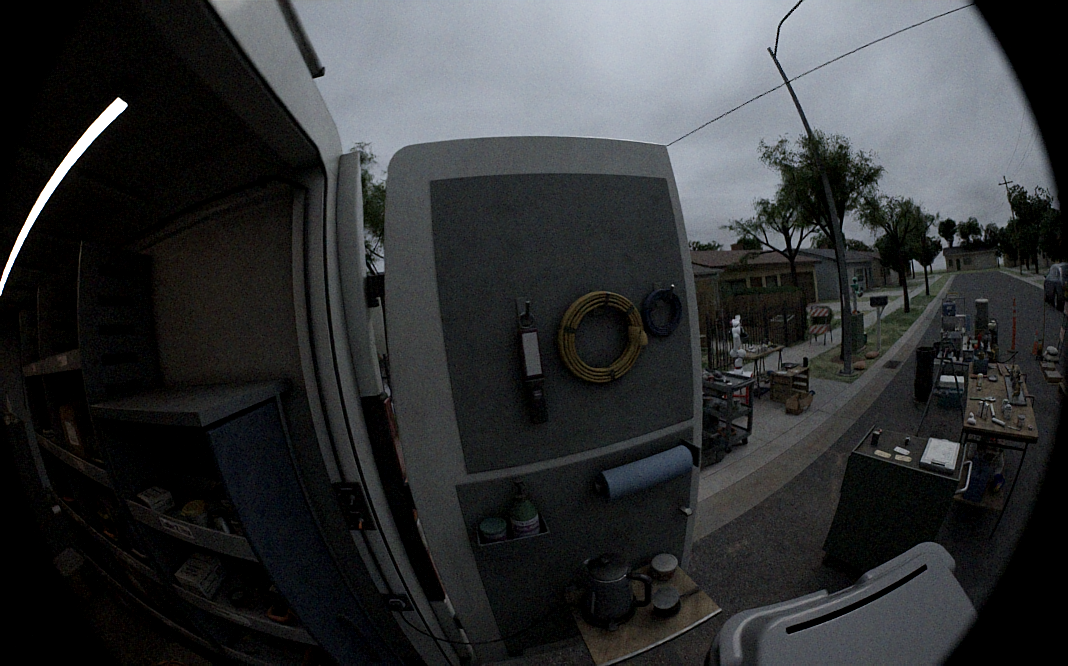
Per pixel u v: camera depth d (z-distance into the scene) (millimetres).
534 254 784
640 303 842
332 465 604
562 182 802
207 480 473
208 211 553
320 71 592
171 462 450
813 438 2514
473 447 747
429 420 731
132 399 317
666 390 858
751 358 4089
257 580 443
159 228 496
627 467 764
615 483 723
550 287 791
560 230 798
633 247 840
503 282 768
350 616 491
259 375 625
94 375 227
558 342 765
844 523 925
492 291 762
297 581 381
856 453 977
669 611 559
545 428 785
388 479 760
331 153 643
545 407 736
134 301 422
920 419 1550
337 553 666
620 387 828
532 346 731
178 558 296
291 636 303
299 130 456
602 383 817
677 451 789
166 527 248
